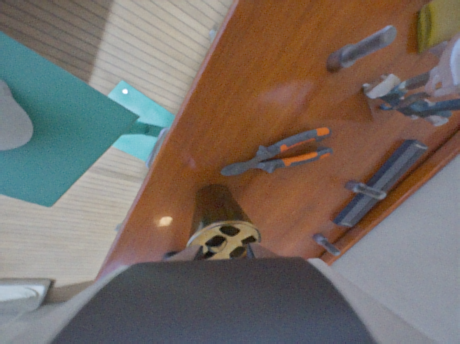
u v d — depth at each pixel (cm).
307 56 19.5
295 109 22.4
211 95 18.9
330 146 27.2
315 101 22.6
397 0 19.0
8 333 116.0
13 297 123.2
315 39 18.8
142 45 75.9
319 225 38.1
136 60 77.9
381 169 33.2
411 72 24.3
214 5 75.6
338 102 23.6
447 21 20.3
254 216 30.8
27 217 100.5
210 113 19.8
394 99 22.3
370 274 36.2
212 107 19.5
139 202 23.2
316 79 21.1
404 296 30.6
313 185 30.8
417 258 31.5
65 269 127.0
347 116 25.2
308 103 22.4
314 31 18.4
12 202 94.2
